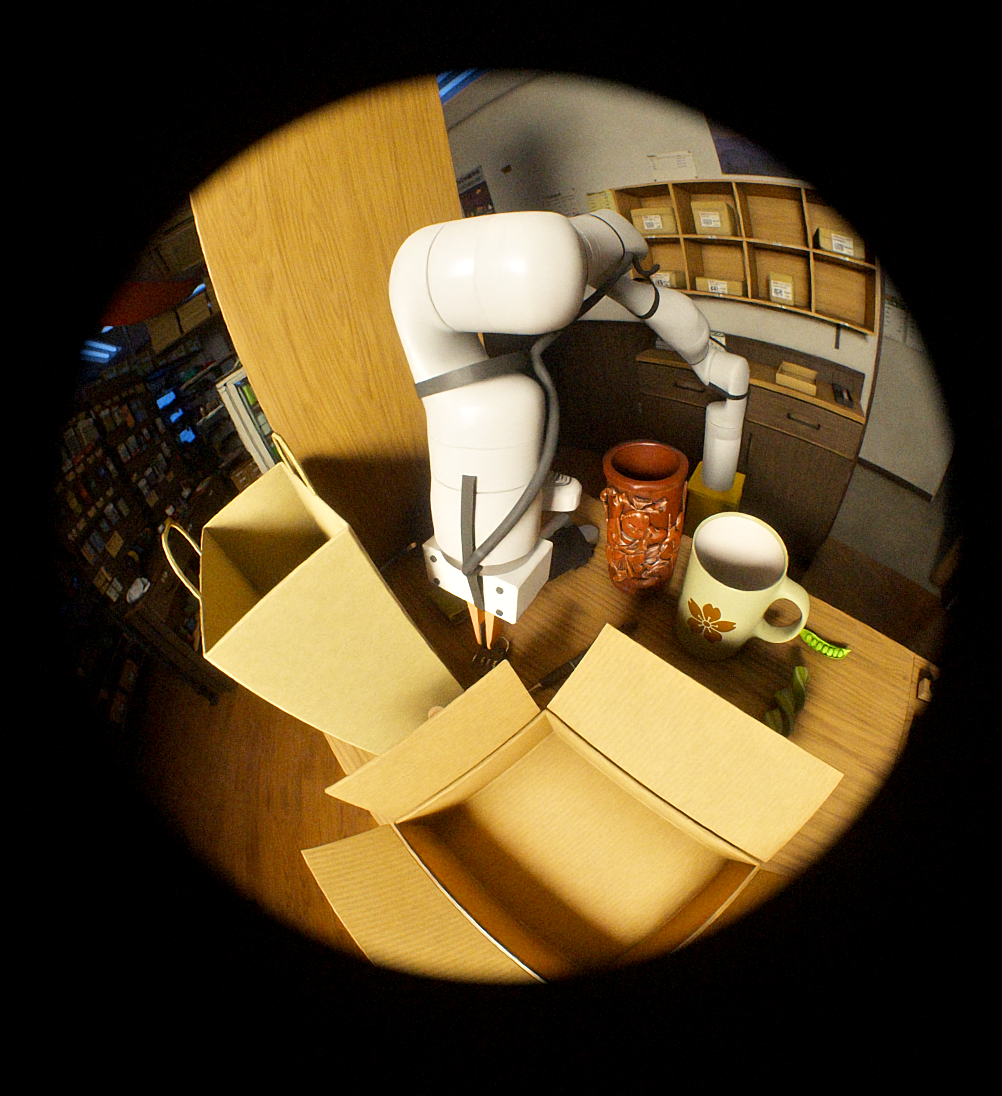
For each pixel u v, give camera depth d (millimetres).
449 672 282
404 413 420
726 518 282
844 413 675
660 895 128
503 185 1210
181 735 1088
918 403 802
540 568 252
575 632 369
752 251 688
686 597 288
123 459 1055
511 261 109
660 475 343
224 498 2084
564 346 1827
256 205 142
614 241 219
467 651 382
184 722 1166
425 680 261
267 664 151
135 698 1256
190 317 1302
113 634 1267
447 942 91
